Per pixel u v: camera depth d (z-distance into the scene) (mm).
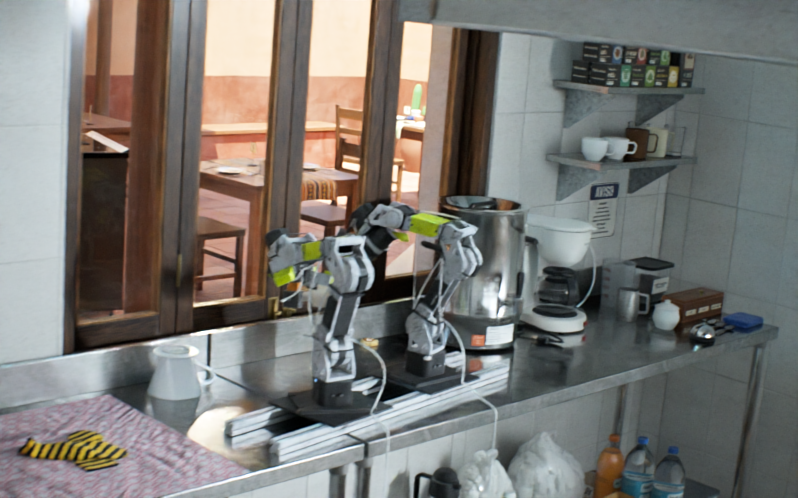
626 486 3913
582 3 1295
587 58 3841
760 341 3929
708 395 4457
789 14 1126
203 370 3119
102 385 2912
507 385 3199
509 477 3976
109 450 2525
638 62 3969
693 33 1202
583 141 3890
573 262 3730
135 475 2434
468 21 1411
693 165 4428
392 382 3047
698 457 4506
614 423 4459
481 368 3328
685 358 3613
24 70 2658
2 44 2609
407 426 2843
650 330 3847
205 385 3015
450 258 2992
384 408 2843
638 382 4635
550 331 3751
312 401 2826
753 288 4290
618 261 4384
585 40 1293
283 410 2806
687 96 4419
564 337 3696
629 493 3906
